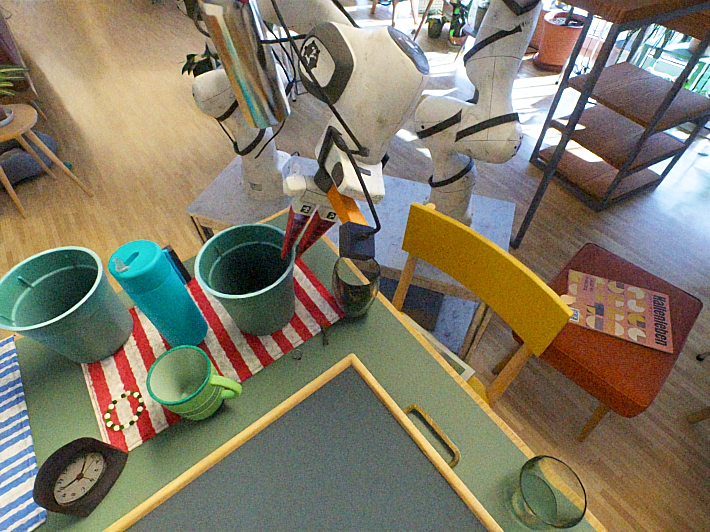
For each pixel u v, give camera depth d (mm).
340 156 484
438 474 561
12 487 559
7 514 538
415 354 689
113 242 1868
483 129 816
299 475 562
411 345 700
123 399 640
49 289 670
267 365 679
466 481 559
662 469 1205
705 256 1757
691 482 1181
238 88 536
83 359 664
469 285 842
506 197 2036
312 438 595
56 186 2151
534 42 3268
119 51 3326
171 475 570
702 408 1323
